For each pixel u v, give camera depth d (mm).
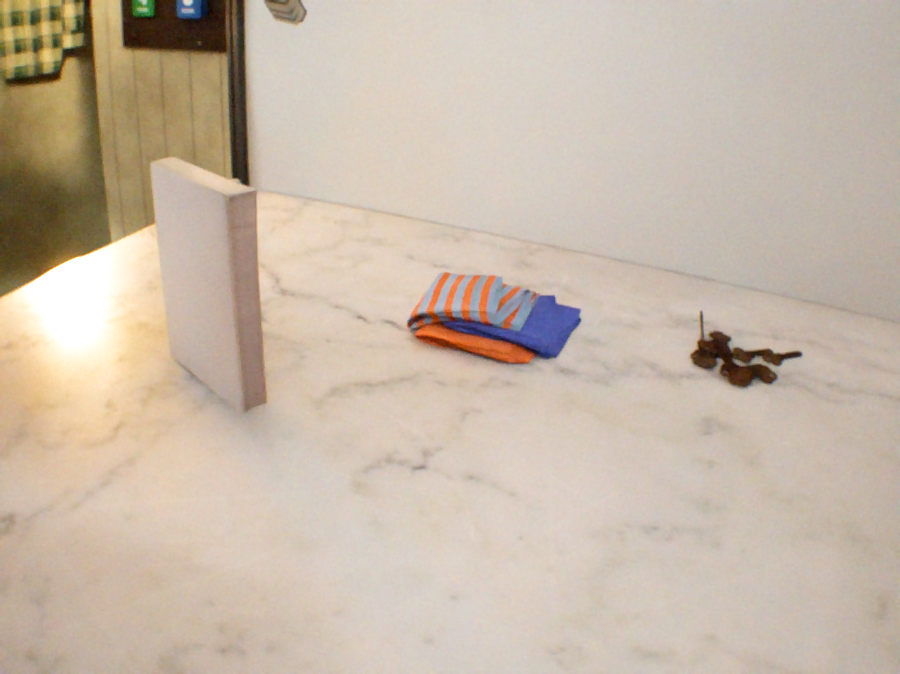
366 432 624
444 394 681
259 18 1058
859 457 606
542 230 1005
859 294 859
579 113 926
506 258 964
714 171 883
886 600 456
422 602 463
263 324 781
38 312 779
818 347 785
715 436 635
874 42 748
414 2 957
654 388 702
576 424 646
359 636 435
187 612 440
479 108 977
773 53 802
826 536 518
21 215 2534
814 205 846
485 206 1026
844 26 756
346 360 726
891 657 411
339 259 939
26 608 424
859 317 857
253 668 407
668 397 689
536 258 969
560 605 464
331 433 621
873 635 429
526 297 816
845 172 816
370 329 783
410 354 741
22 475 540
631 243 961
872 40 748
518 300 806
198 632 427
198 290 632
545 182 978
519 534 523
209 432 611
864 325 838
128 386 663
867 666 407
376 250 969
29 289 828
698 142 878
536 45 915
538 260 963
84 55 2620
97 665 394
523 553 506
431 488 565
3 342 717
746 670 412
